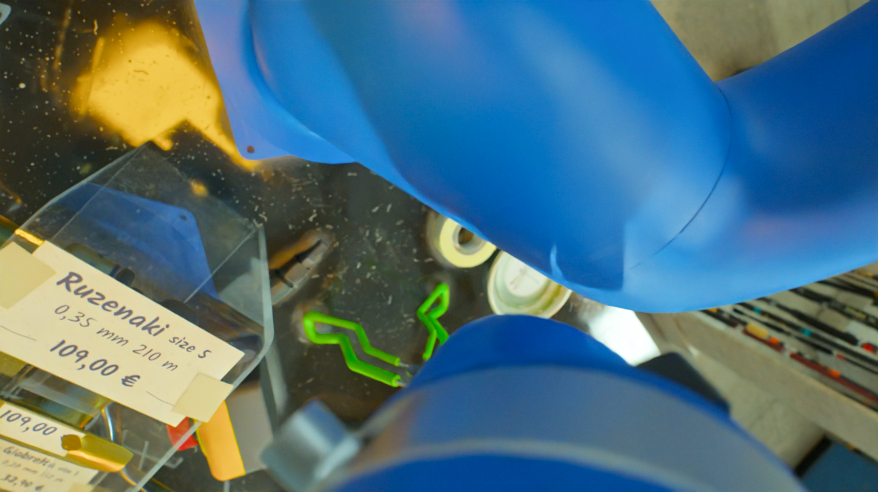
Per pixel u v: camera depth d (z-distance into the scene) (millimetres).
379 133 100
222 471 322
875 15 129
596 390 54
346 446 59
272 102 257
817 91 128
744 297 141
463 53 86
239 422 315
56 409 163
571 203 112
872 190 115
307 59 93
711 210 123
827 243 123
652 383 60
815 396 1425
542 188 108
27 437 157
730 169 124
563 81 94
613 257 127
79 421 168
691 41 1692
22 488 357
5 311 146
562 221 116
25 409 152
